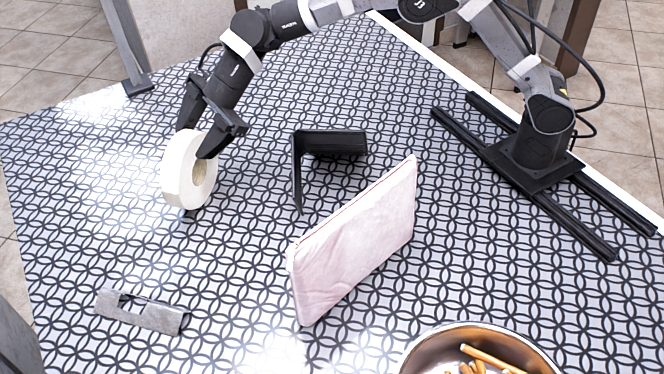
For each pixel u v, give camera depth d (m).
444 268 0.809
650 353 0.700
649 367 0.687
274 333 0.747
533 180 0.892
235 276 0.818
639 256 0.807
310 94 1.134
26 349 1.384
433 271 0.806
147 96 1.158
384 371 0.701
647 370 0.684
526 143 0.877
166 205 0.929
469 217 0.877
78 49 2.852
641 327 0.726
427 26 2.593
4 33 3.015
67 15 3.127
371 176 0.954
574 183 0.912
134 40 2.248
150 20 1.910
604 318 0.738
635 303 0.752
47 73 2.703
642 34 2.685
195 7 1.962
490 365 0.683
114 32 1.074
